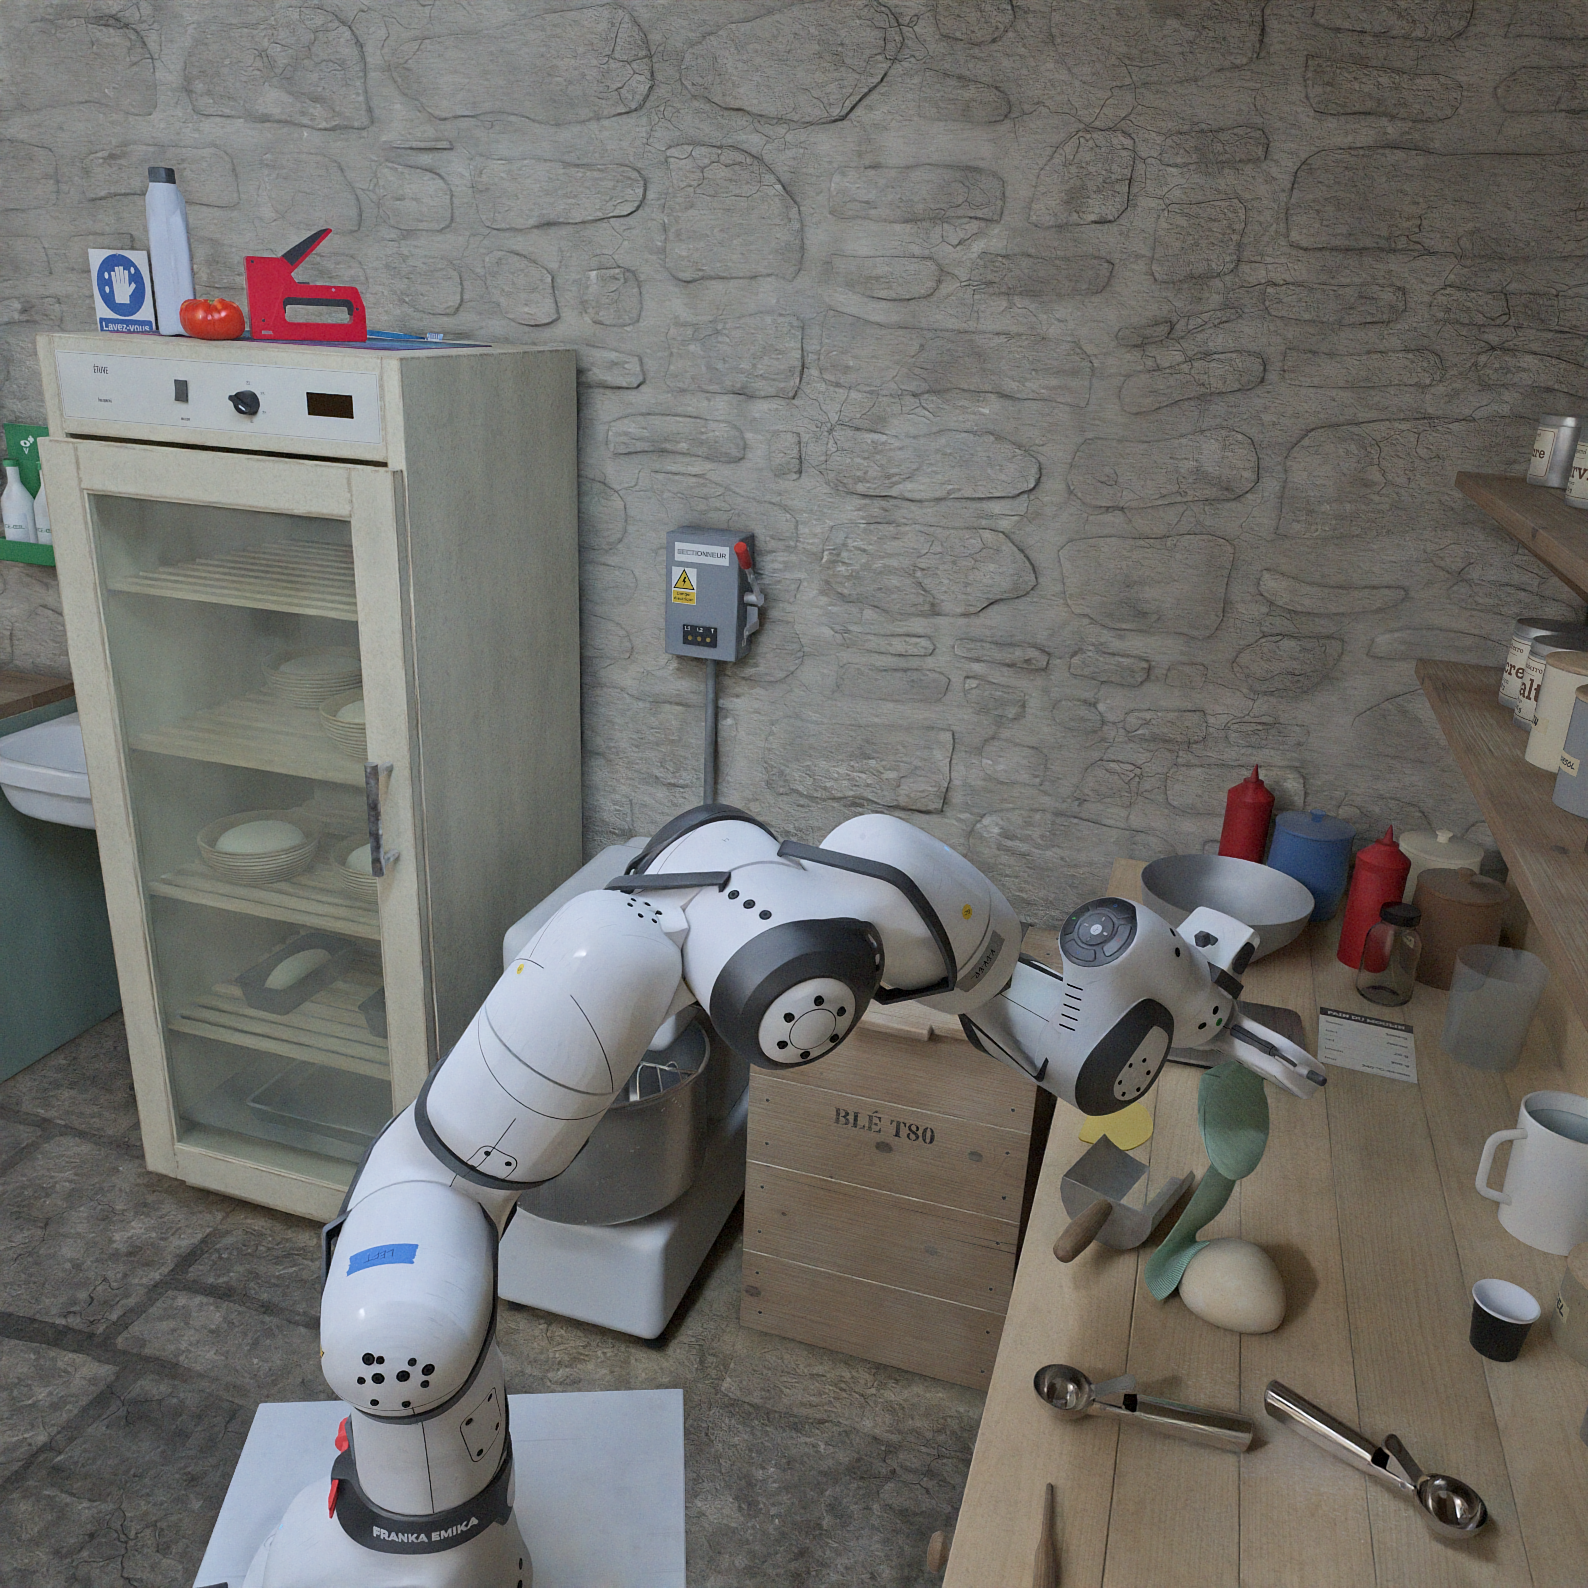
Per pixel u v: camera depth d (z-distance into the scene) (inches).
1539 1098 60.60
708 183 94.49
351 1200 37.14
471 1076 33.99
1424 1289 56.54
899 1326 95.75
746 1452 89.49
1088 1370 51.38
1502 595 87.61
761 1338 99.25
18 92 109.06
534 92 96.25
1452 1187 63.31
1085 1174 60.86
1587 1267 52.72
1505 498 71.19
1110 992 43.35
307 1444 46.55
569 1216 90.02
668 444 101.64
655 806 112.71
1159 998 44.35
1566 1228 58.35
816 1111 91.91
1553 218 80.20
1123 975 43.15
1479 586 87.94
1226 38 82.29
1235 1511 45.61
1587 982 45.22
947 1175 90.33
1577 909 50.90
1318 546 90.43
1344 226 83.44
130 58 104.90
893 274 92.82
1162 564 93.62
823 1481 87.54
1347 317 85.11
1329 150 82.52
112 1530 81.90
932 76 88.03
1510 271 81.94
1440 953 81.12
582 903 33.96
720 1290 104.02
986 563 97.24
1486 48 78.73
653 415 101.35
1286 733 94.87
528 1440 47.14
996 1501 45.57
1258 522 91.12
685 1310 101.75
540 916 93.04
